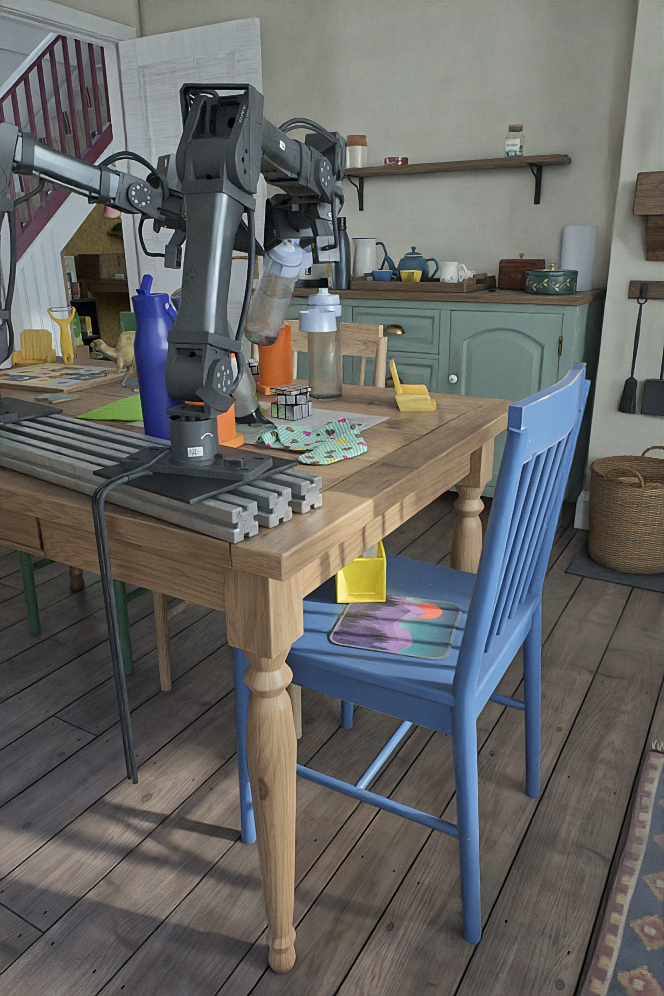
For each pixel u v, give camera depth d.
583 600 2.260
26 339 2.087
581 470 3.032
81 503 0.948
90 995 1.092
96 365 2.025
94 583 2.417
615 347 2.573
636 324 2.516
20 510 1.009
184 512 0.862
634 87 2.313
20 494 0.998
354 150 3.043
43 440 1.123
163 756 1.598
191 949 1.161
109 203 1.279
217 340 0.888
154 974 1.122
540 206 2.887
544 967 1.125
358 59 3.084
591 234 2.669
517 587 1.214
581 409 1.192
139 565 1.011
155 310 1.144
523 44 2.748
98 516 0.836
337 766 1.560
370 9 2.997
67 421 1.219
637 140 2.352
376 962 1.136
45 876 1.299
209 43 3.250
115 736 1.665
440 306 2.746
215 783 1.516
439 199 3.084
